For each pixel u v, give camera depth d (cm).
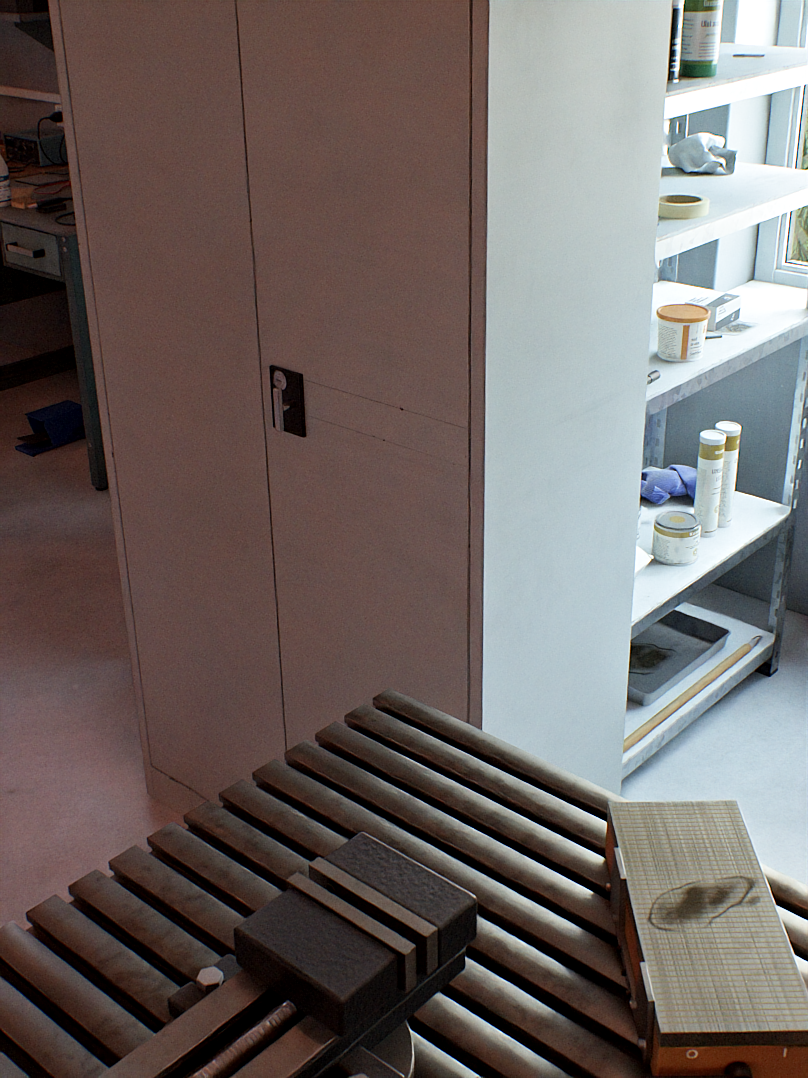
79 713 317.6
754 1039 108.4
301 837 141.1
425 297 185.8
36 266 413.1
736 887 123.2
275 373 212.2
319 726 237.6
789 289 342.4
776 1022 108.8
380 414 199.9
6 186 424.0
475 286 179.1
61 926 129.7
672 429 360.9
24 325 562.6
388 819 146.5
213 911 131.2
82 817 282.2
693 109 228.2
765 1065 109.7
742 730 306.5
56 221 403.0
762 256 347.9
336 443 208.8
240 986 104.5
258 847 139.8
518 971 123.3
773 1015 109.4
